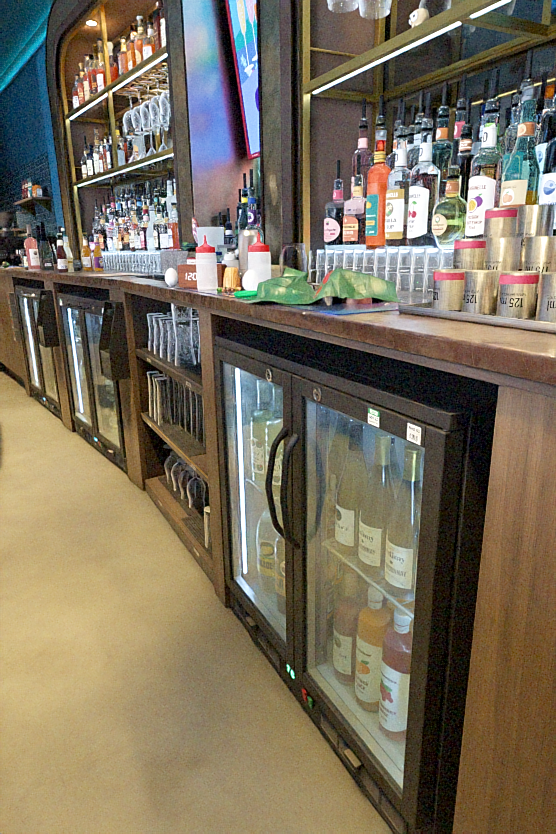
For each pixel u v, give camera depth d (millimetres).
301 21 1675
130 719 1389
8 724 1382
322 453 1227
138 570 2037
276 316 1118
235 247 2148
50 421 3865
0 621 1770
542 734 706
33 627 1738
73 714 1408
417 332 761
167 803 1176
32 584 1964
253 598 1587
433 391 899
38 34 4807
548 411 627
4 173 7029
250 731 1347
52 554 2157
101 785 1219
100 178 3644
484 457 830
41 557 2138
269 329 1627
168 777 1234
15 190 6706
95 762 1274
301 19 1673
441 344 720
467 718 830
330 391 1034
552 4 1189
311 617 1269
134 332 2494
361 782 1182
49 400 3983
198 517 2299
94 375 3024
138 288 2072
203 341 1612
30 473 2957
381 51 1389
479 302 852
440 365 742
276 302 1195
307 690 1359
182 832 1117
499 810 798
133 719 1389
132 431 2668
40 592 1917
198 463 1973
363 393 952
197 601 1851
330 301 1193
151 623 1746
